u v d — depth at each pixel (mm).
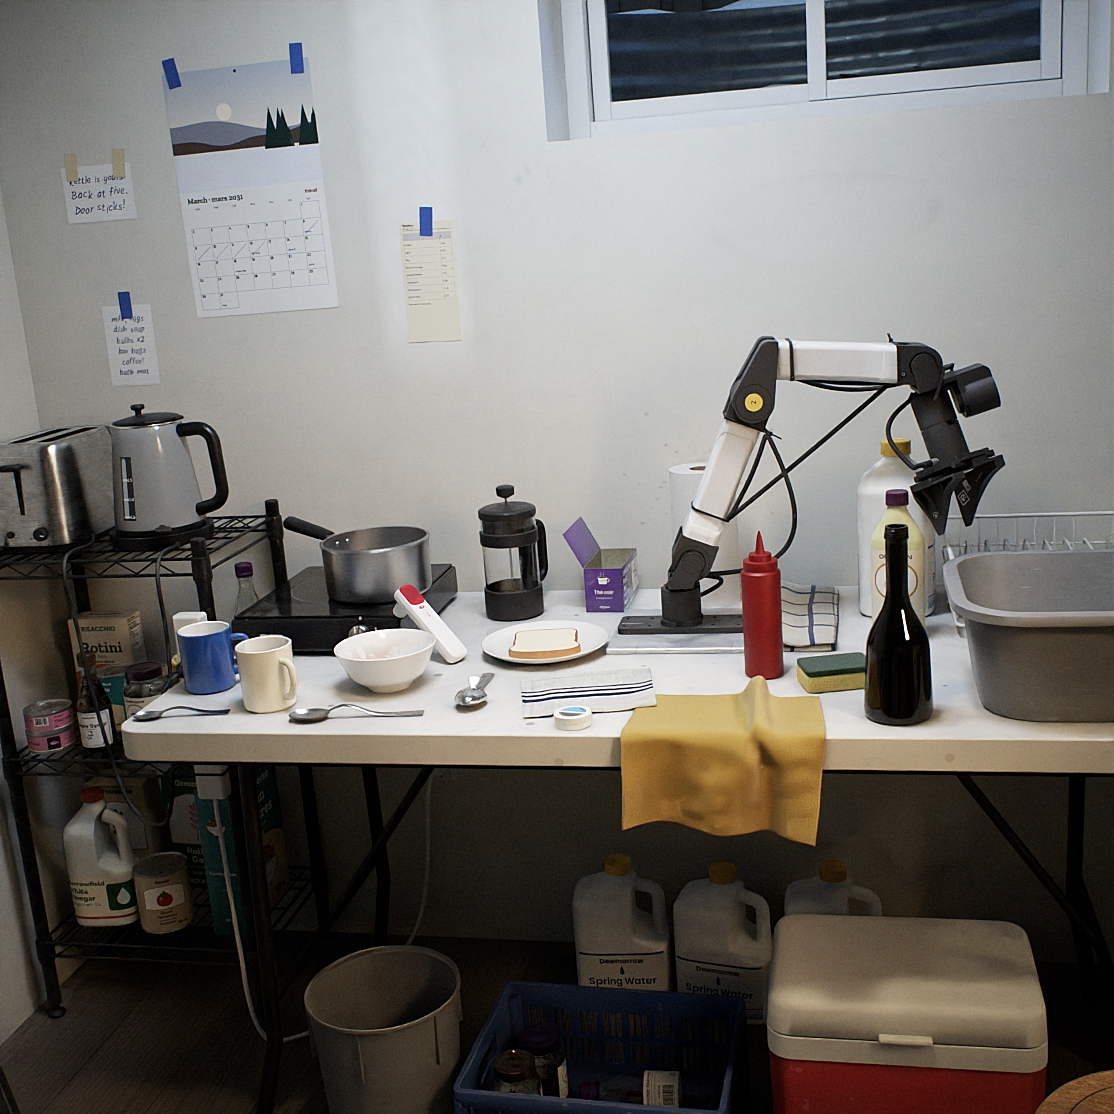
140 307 2539
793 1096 1872
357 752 1831
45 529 2350
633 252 2328
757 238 2280
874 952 1943
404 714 1873
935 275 2237
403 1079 2004
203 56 2396
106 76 2441
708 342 2341
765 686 1813
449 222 2379
